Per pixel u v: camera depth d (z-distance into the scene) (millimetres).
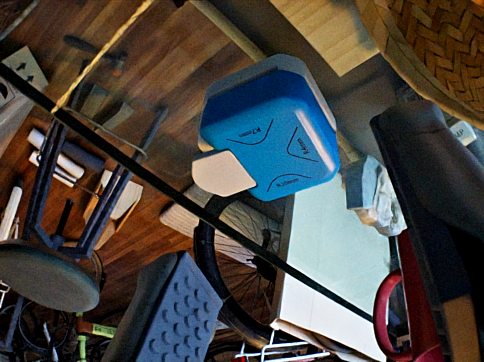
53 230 2141
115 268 2388
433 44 156
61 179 1722
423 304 218
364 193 213
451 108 142
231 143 181
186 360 79
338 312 1334
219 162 190
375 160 226
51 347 1991
